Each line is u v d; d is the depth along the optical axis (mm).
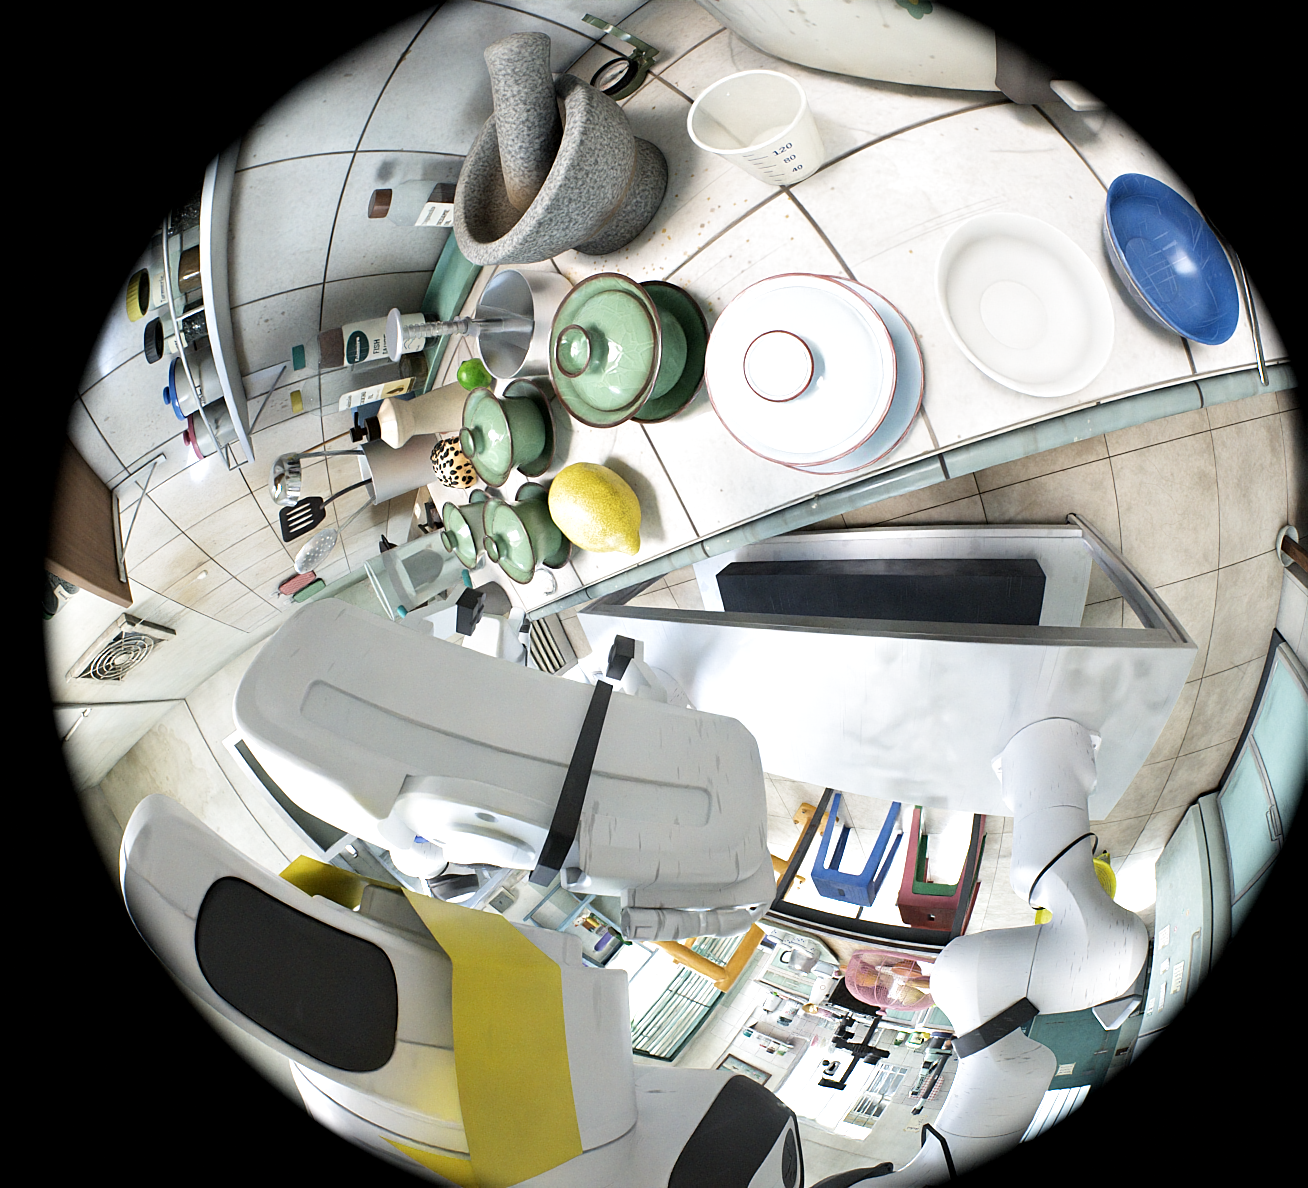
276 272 134
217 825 561
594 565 421
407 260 279
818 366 139
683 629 686
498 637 342
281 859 792
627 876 86
